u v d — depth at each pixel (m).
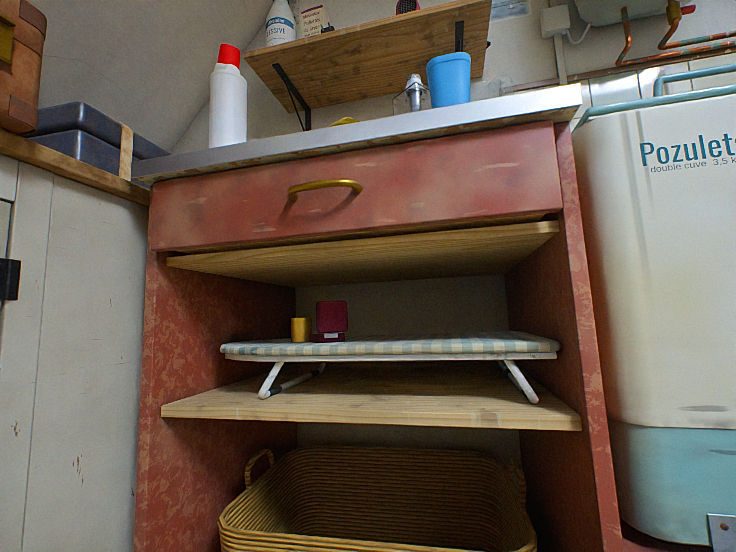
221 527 0.545
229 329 0.731
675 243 0.438
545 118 0.428
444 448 0.914
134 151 0.694
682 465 0.412
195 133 1.238
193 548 0.594
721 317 0.417
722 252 0.425
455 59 0.484
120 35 0.930
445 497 0.789
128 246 0.592
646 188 0.453
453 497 0.786
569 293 0.421
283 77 0.975
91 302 0.525
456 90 0.482
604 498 0.378
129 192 0.577
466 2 0.774
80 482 0.492
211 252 0.606
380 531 0.803
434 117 0.443
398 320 0.984
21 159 0.446
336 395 0.571
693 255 0.432
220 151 0.516
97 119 0.618
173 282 0.592
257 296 0.846
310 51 0.890
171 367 0.575
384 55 0.913
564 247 0.427
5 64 0.393
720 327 0.416
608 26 0.944
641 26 0.923
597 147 0.480
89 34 0.880
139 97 1.062
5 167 0.432
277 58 0.909
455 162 0.444
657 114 0.461
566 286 0.430
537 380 0.622
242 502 0.635
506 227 0.456
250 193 0.512
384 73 0.981
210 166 0.523
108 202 0.563
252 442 0.783
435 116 0.442
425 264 0.680
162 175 0.547
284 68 0.946
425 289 0.976
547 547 0.638
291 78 0.986
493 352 0.474
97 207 0.544
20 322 0.435
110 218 0.564
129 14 0.917
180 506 0.573
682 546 0.426
